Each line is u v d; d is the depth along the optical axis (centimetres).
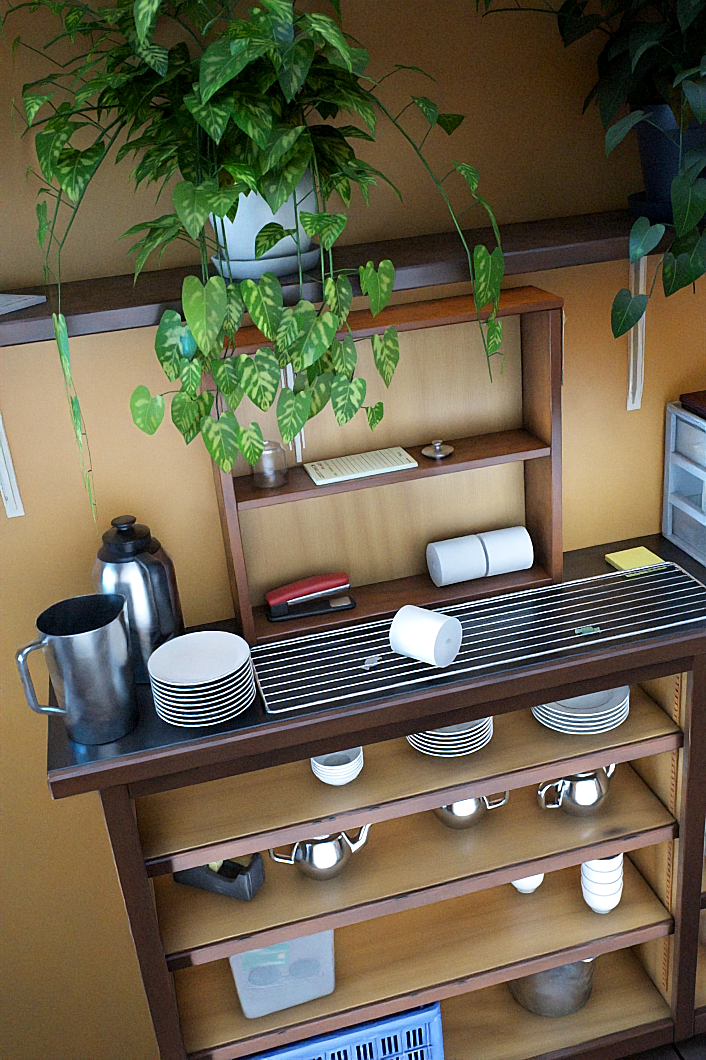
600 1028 194.3
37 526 161.9
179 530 168.1
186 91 119.8
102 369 155.4
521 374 172.1
